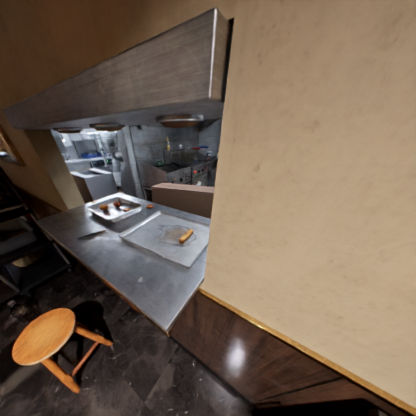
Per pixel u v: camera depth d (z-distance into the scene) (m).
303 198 0.226
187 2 0.190
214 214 0.336
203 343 0.799
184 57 0.190
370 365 0.307
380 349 0.277
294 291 0.320
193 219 0.846
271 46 0.170
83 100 0.336
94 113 0.337
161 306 0.426
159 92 0.231
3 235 1.609
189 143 3.263
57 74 0.394
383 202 0.182
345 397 0.380
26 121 0.573
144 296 0.454
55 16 0.309
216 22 0.160
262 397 0.711
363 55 0.141
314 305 0.309
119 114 0.312
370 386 0.324
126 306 1.450
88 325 1.314
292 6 0.149
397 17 0.124
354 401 0.369
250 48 0.179
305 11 0.147
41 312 1.424
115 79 0.263
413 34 0.124
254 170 0.244
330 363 0.357
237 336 0.542
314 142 0.189
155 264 0.564
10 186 2.462
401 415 0.311
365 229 0.204
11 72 0.522
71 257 2.059
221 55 0.184
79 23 0.287
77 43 0.312
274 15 0.158
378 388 0.321
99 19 0.262
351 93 0.156
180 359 1.099
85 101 0.334
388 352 0.272
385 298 0.232
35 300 1.531
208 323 0.629
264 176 0.241
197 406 0.908
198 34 0.172
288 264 0.296
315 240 0.246
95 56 0.303
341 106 0.163
